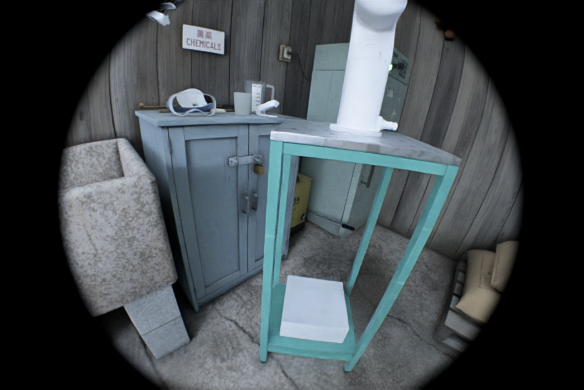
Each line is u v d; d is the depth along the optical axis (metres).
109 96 0.678
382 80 0.404
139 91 0.751
